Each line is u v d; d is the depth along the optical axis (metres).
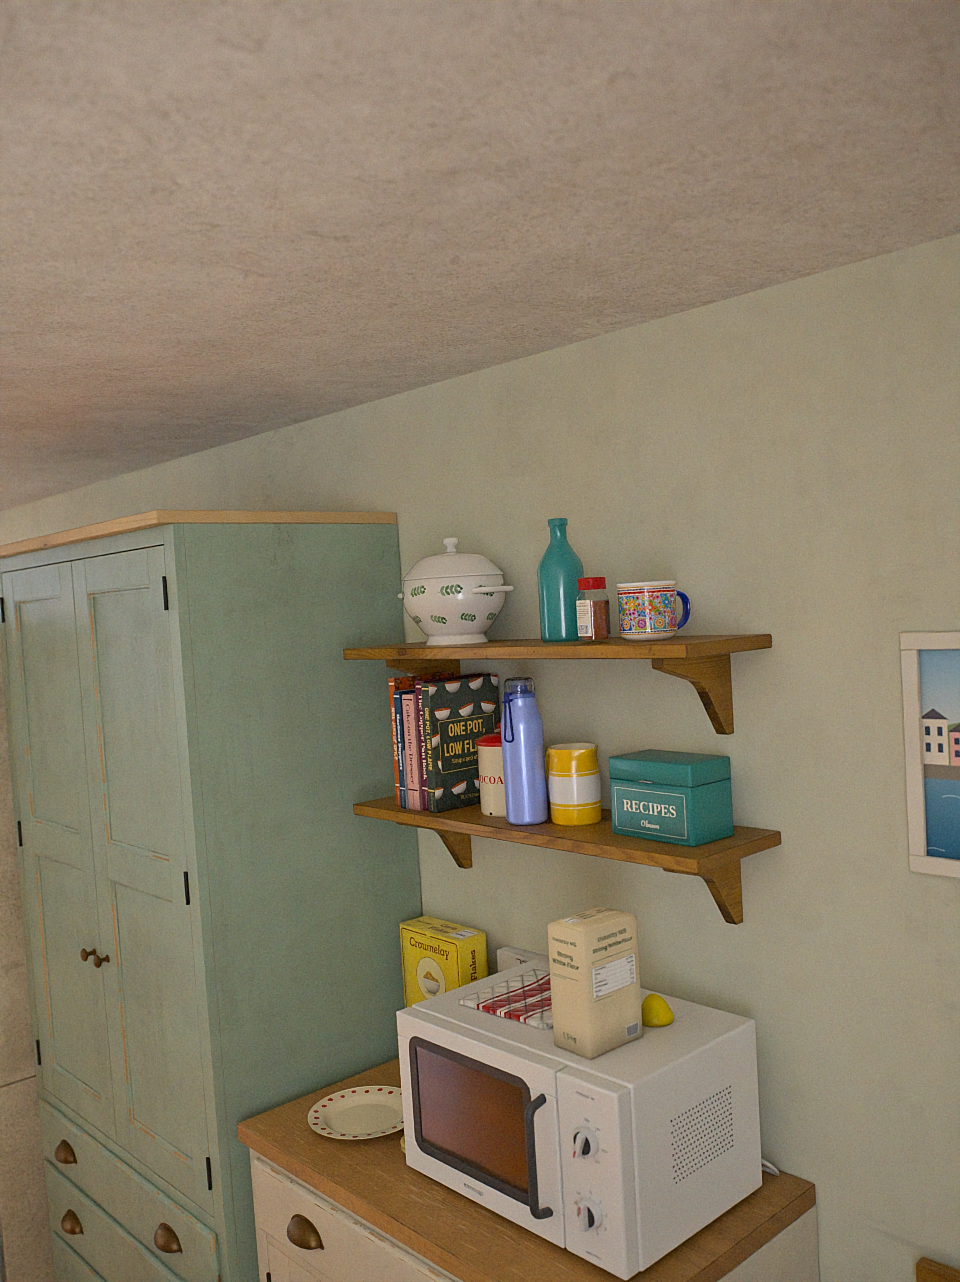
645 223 1.344
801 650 1.670
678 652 1.566
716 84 0.979
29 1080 2.826
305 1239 1.864
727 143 1.113
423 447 2.290
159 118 0.980
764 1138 1.780
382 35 0.861
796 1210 1.672
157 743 2.142
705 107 1.026
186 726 2.026
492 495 2.147
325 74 0.919
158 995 2.223
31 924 2.709
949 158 1.183
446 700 2.049
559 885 2.087
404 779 2.091
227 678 2.084
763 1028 1.768
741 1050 1.653
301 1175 1.879
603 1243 1.496
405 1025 1.794
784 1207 1.651
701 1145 1.584
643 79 0.962
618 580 1.927
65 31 0.823
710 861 1.588
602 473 1.936
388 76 0.929
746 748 1.755
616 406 1.902
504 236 1.363
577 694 2.018
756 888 1.760
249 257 1.383
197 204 1.193
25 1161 2.814
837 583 1.617
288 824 2.171
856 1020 1.643
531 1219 1.601
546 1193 1.573
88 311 1.574
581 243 1.407
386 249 1.385
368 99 0.970
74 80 0.899
